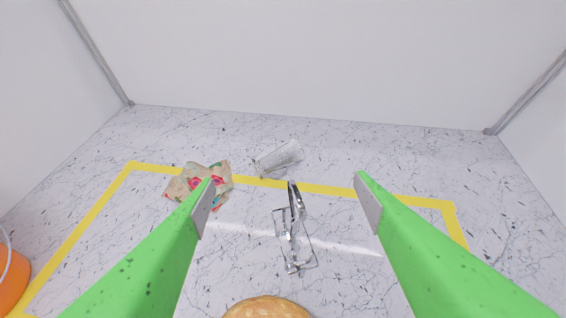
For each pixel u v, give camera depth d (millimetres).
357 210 562
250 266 483
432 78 641
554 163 545
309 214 561
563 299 417
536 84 595
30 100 626
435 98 684
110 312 53
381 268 468
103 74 832
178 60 755
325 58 657
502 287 52
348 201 581
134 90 894
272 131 786
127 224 565
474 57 582
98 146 774
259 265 483
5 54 565
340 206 572
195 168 638
